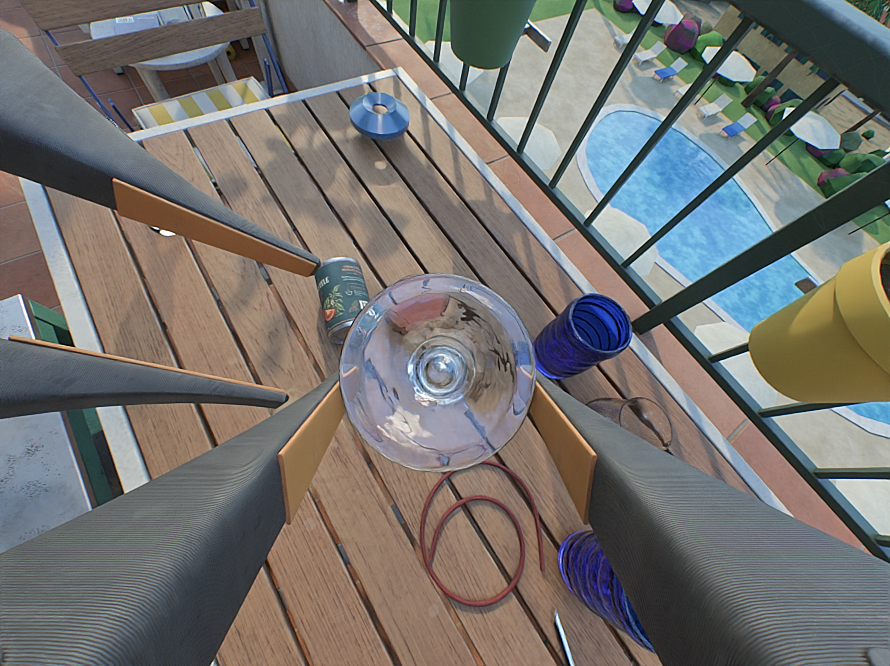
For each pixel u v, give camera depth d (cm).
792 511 58.8
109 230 50.3
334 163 61.7
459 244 58.5
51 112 10.3
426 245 57.4
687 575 5.0
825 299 33.0
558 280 58.4
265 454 7.7
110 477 72.1
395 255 55.7
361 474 42.3
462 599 38.4
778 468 61.6
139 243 50.2
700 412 52.5
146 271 48.7
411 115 69.7
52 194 51.3
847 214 37.6
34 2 67.3
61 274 46.9
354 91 70.1
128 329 45.2
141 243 50.3
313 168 60.5
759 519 5.7
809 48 34.1
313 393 11.2
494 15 48.0
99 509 5.9
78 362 9.0
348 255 54.5
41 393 8.4
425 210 60.5
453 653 36.7
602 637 39.2
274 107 65.0
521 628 38.5
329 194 58.7
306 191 58.3
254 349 46.5
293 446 8.4
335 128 65.1
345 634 36.1
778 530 5.5
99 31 106.0
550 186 71.3
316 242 54.6
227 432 42.0
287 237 54.2
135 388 9.5
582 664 37.9
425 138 67.6
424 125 69.0
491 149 84.1
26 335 54.4
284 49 150.1
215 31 84.5
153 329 45.6
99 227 50.3
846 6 32.8
